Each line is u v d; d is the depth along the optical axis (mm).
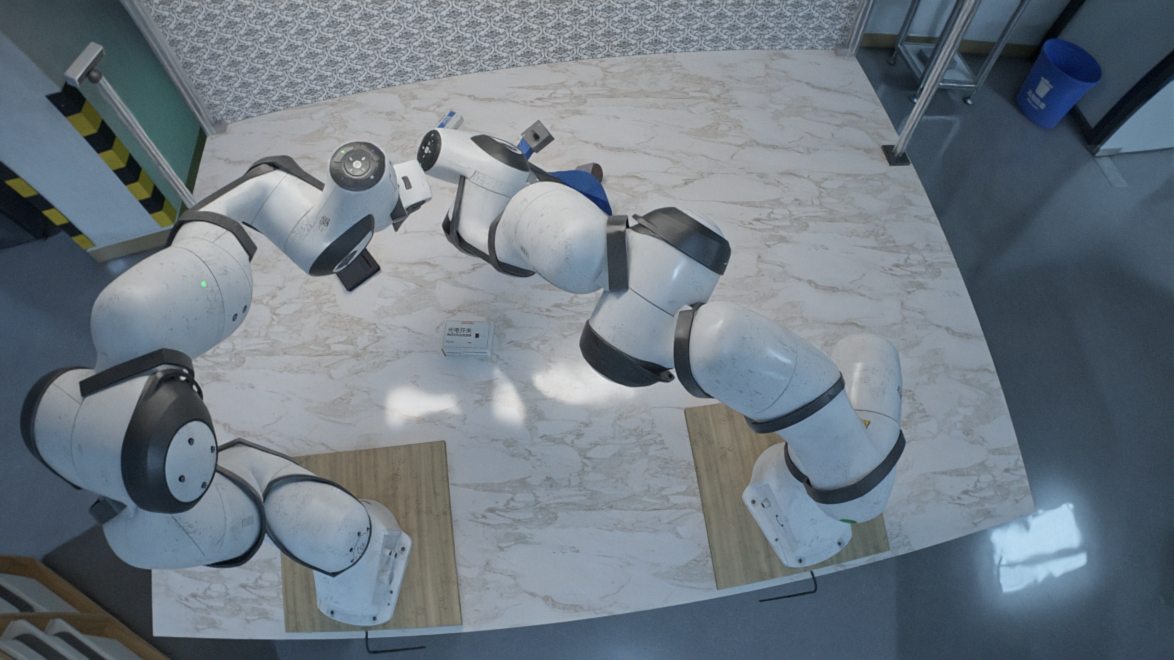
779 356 679
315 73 1451
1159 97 2180
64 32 1574
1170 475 1897
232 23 1242
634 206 1376
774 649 1758
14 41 1397
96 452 425
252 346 1260
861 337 819
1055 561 1800
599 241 717
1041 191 2442
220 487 598
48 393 451
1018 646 1695
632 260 719
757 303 1278
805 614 1797
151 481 427
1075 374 2080
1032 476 1929
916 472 1129
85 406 437
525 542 1100
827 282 1295
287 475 741
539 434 1178
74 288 2325
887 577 1827
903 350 1231
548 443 1171
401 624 1027
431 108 1509
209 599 1048
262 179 733
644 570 1077
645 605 1052
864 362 794
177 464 444
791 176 1407
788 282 1296
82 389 442
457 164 974
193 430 464
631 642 1784
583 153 1438
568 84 1530
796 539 1015
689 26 1496
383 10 1323
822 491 756
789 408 701
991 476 1117
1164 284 2243
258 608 1046
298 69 1426
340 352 1251
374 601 998
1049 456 1955
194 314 516
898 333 1246
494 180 969
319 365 1240
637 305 712
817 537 1007
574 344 1249
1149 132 2418
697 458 1139
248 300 597
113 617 1748
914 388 1197
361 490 1123
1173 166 2531
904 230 1348
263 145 1488
